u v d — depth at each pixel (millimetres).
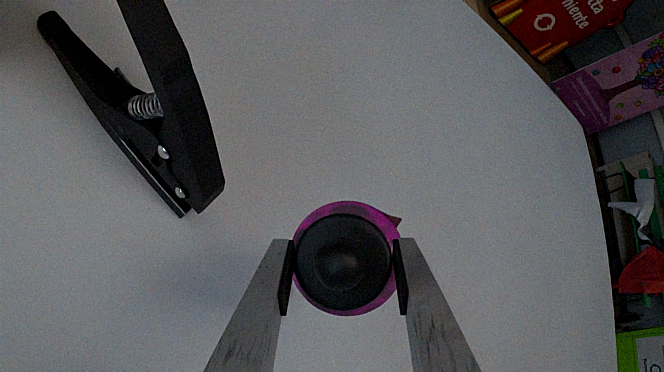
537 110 738
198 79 282
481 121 548
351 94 384
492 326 427
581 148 901
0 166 179
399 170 396
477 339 403
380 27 455
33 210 187
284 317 271
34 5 210
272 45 338
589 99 4007
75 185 207
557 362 519
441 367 97
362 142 374
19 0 204
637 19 3998
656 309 3445
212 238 256
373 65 422
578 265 668
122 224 220
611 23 3272
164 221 238
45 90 206
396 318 337
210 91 286
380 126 398
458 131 496
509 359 434
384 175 380
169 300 225
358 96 390
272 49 337
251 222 278
